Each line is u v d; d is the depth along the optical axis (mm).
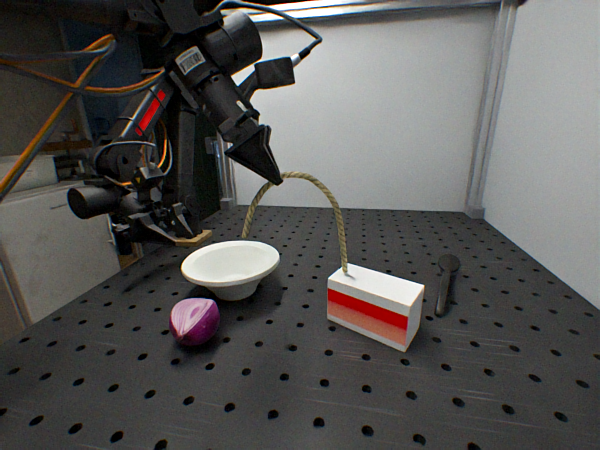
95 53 334
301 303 525
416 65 919
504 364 385
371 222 944
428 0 830
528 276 600
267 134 410
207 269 574
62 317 500
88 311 515
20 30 1796
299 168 1095
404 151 1007
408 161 1015
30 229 1306
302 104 1020
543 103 665
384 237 819
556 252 601
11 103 1757
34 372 388
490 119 900
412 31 893
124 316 499
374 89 963
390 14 890
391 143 1006
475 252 714
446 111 944
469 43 876
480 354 402
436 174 1011
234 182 1147
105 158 566
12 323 1351
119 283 606
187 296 554
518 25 788
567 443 290
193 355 411
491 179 910
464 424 310
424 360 394
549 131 640
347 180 1075
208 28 359
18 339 450
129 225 553
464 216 984
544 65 667
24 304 1301
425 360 394
